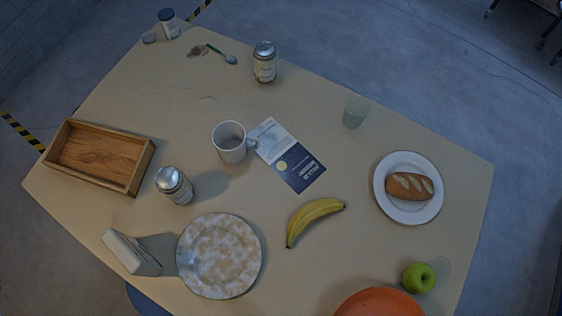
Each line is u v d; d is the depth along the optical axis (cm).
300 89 87.3
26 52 173.9
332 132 81.8
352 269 67.3
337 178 76.5
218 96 85.7
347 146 80.2
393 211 71.6
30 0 157.7
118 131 74.6
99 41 194.3
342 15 206.9
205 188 74.5
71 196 72.1
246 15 204.1
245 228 69.2
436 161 79.1
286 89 87.2
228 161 75.0
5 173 150.7
